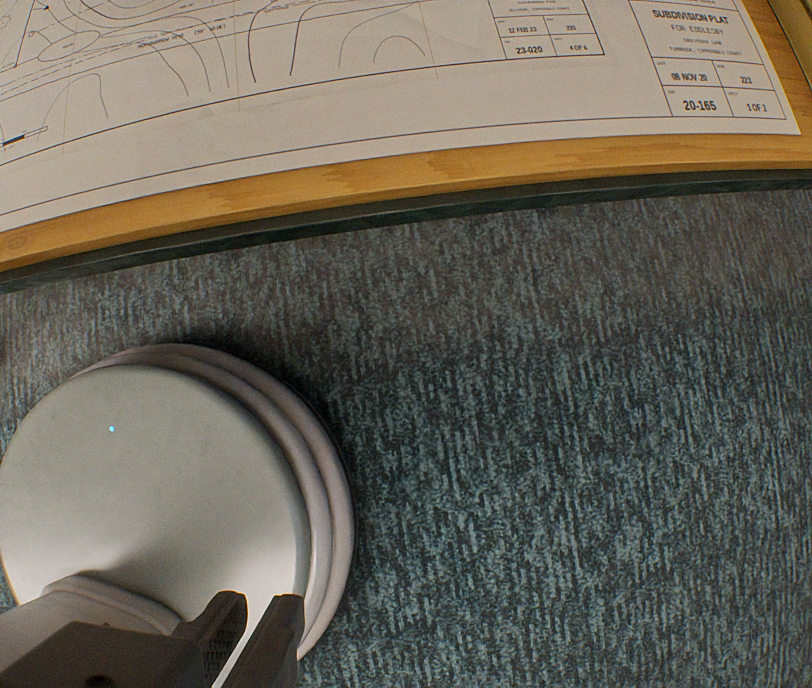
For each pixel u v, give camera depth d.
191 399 0.511
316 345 0.704
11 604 0.633
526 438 0.696
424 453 0.689
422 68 0.411
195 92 0.403
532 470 0.690
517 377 0.706
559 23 0.423
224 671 0.473
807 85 0.433
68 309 0.699
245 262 0.717
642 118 0.413
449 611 0.661
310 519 0.537
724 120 0.417
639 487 0.691
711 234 0.746
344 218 0.418
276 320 0.707
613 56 0.420
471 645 0.655
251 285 0.712
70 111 0.399
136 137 0.397
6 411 0.675
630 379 0.711
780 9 0.435
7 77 0.403
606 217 0.742
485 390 0.703
